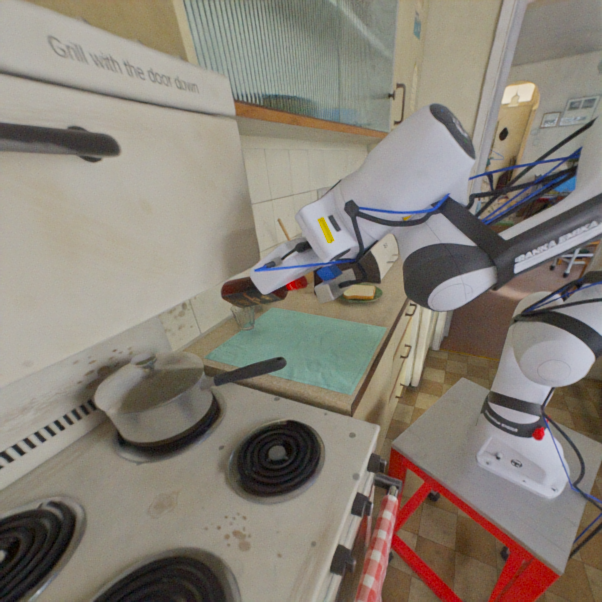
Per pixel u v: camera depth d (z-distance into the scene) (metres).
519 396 0.593
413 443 0.754
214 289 0.869
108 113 0.247
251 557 0.392
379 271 1.145
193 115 0.314
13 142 0.176
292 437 0.547
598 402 1.853
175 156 0.303
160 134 0.286
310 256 0.375
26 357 0.228
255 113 0.497
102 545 0.412
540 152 6.608
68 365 0.526
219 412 0.608
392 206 0.323
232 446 0.543
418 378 1.903
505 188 0.386
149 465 0.513
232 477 0.484
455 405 0.864
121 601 0.349
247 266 0.438
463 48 1.445
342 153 1.489
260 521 0.430
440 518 1.280
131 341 0.618
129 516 0.442
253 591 0.362
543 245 0.304
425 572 0.945
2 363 0.218
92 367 0.560
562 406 1.828
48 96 0.216
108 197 0.256
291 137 0.984
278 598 0.356
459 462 0.705
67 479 0.497
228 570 0.376
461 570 1.123
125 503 0.458
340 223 0.344
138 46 0.261
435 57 1.493
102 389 0.504
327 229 0.329
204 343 0.822
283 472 0.479
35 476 0.504
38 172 0.217
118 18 0.389
